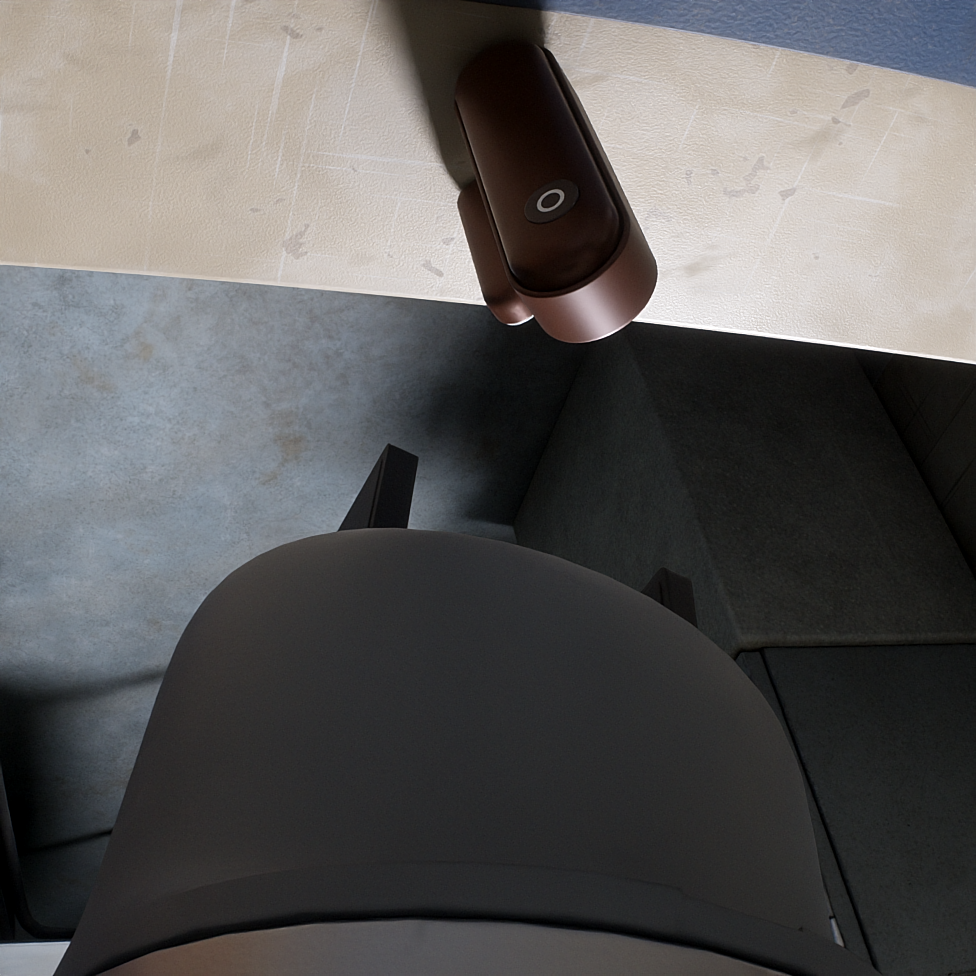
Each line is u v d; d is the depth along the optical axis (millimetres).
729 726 114
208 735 100
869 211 330
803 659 1037
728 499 1141
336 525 1516
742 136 304
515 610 112
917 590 1127
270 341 1278
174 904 78
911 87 300
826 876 886
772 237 331
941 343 376
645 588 161
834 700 1013
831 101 300
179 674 112
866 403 1322
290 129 279
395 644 105
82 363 1249
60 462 1347
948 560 1171
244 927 74
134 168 278
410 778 93
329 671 103
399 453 148
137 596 1548
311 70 269
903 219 334
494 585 114
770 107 298
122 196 283
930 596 1126
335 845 86
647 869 93
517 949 69
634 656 113
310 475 1441
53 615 1545
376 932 71
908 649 1081
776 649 1037
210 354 1275
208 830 90
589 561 1333
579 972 69
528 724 101
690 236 326
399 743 96
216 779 95
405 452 149
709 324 352
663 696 111
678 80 288
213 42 258
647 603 124
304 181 291
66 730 1749
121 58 256
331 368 1323
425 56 272
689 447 1179
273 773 94
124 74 259
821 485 1196
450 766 95
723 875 97
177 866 86
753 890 99
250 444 1385
